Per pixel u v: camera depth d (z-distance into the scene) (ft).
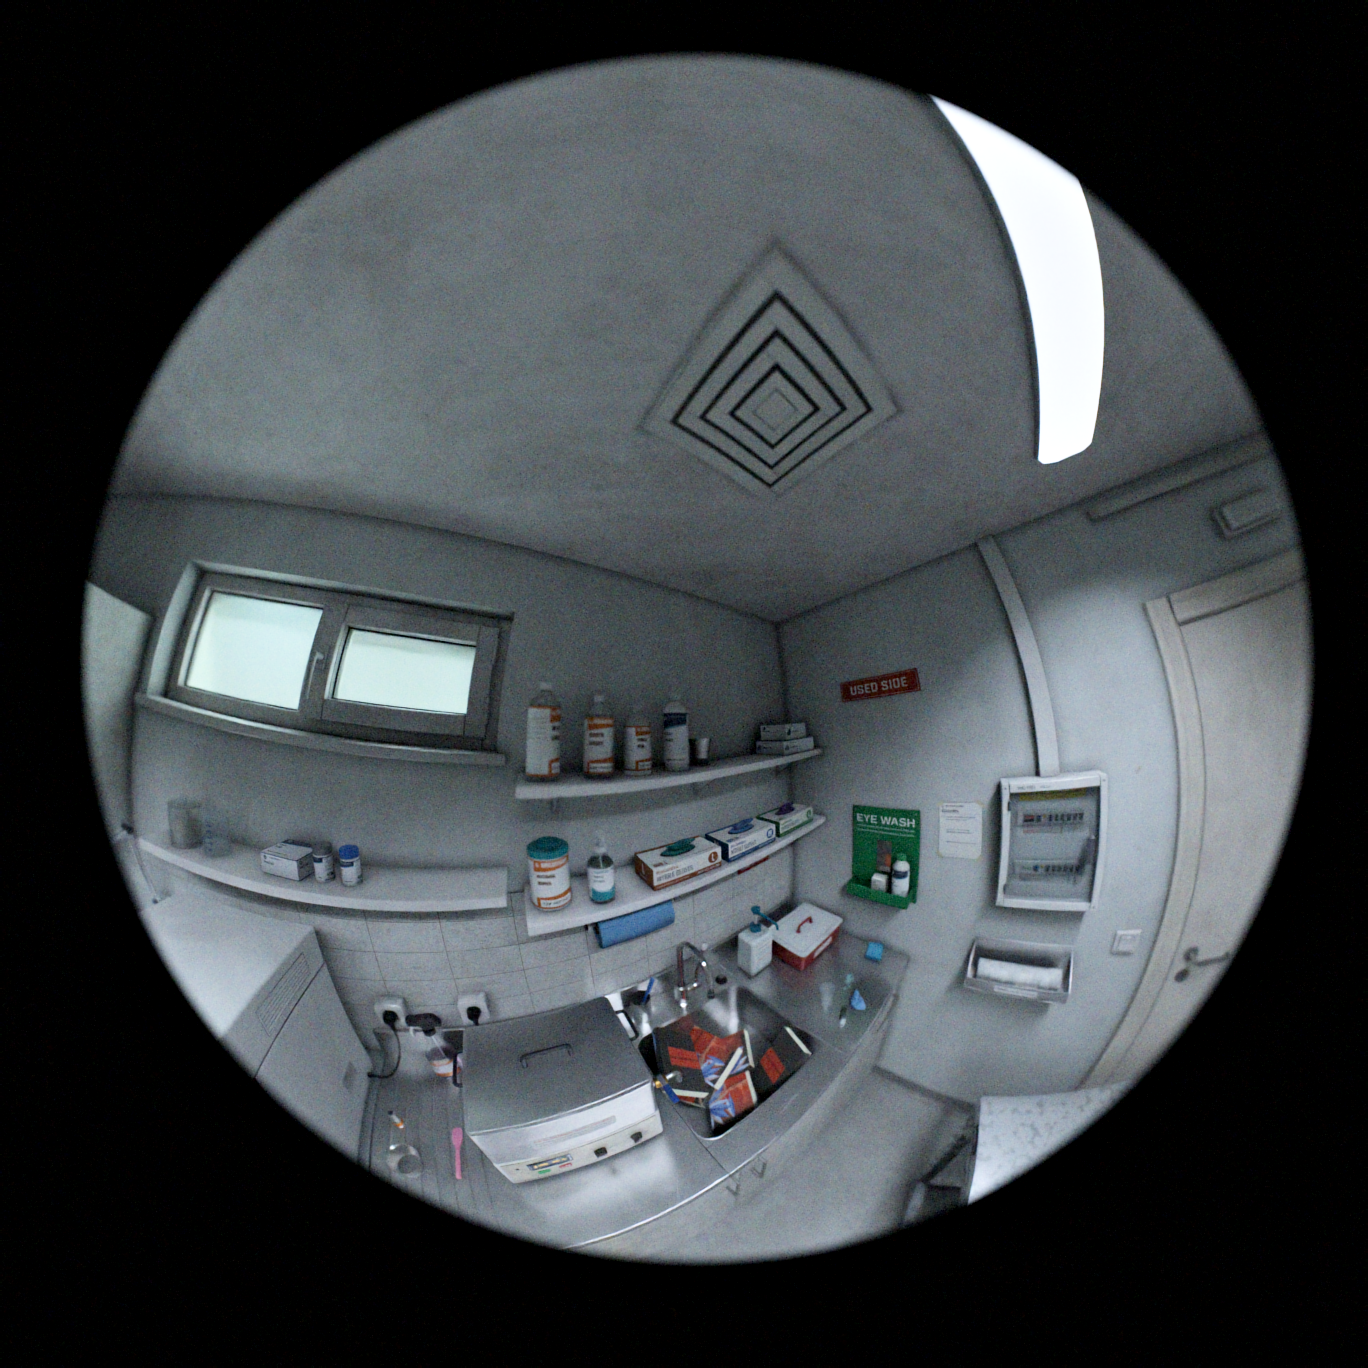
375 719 1.401
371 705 1.401
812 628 4.110
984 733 1.968
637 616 3.066
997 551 1.898
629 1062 0.657
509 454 1.378
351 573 1.304
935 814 2.197
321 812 0.836
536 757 1.675
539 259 0.368
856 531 2.322
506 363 0.804
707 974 1.533
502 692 2.031
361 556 1.369
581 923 1.352
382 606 1.615
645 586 3.233
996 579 1.926
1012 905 1.089
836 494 1.893
